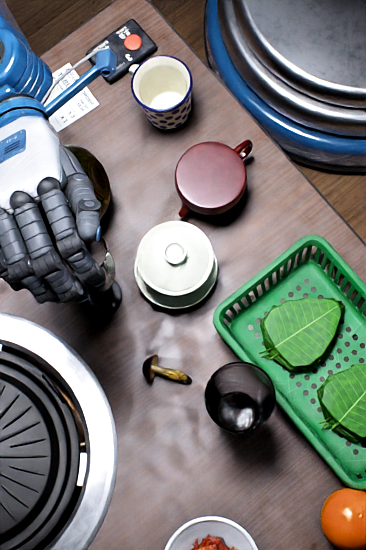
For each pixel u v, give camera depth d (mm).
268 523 1423
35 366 1480
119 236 1525
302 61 2063
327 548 1414
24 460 1445
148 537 1422
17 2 2418
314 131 2186
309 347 1451
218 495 1433
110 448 1449
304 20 2084
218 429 1455
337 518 1358
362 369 1442
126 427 1458
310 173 2305
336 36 2075
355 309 1484
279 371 1470
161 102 1566
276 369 1471
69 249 1092
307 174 2304
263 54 2086
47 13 2410
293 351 1450
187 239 1432
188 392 1468
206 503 1431
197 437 1453
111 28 1605
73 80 1584
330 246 1458
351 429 1422
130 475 1442
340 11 2088
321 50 2068
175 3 2411
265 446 1448
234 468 1442
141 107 1573
